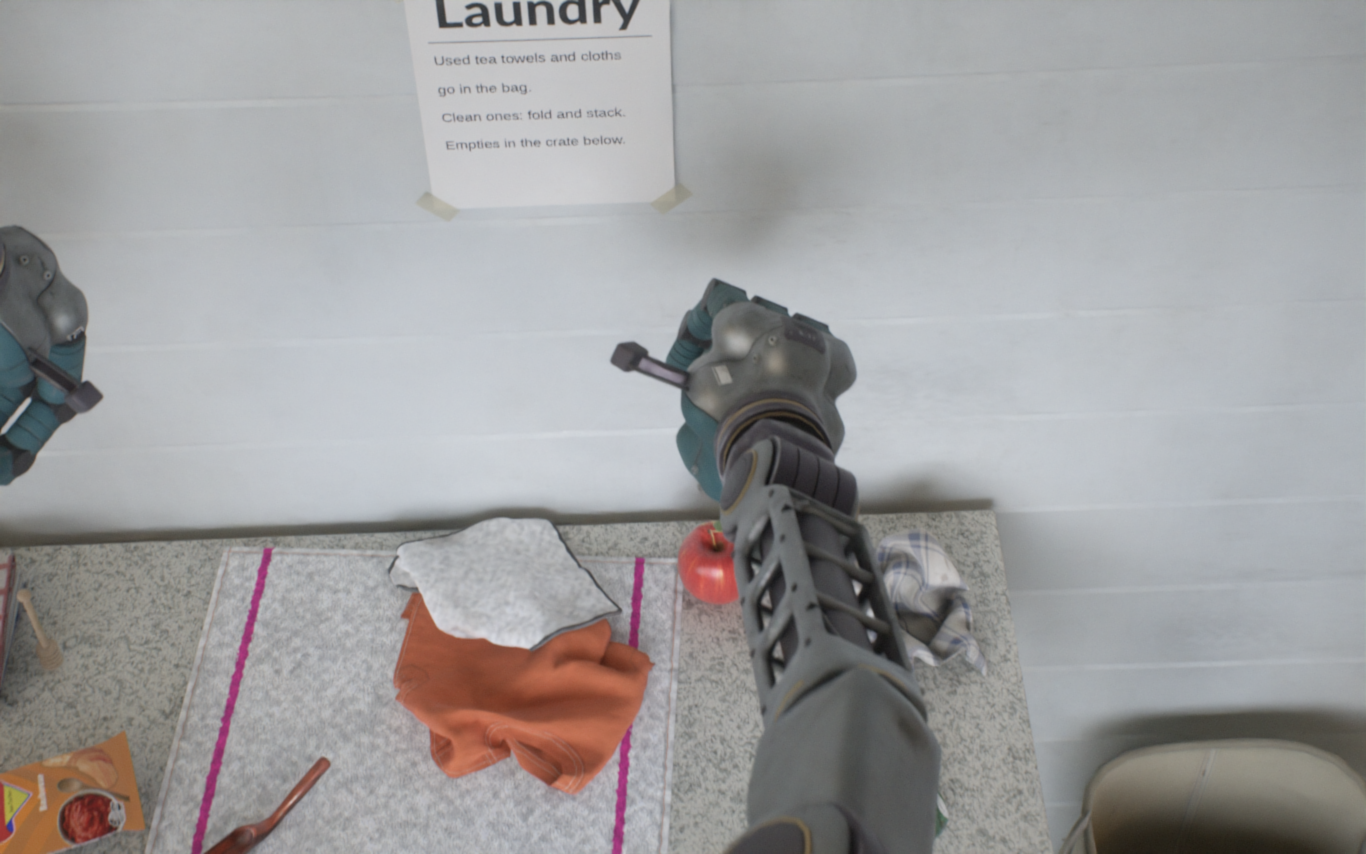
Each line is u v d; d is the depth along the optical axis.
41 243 1.639
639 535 2.193
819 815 1.080
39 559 2.188
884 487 2.209
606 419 2.119
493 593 2.106
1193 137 1.875
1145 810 2.581
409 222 1.920
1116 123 1.860
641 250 1.951
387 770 2.010
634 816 1.972
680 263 1.965
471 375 2.066
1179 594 2.359
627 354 1.610
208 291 1.973
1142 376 2.098
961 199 1.918
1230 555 2.311
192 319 1.999
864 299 2.007
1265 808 2.564
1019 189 1.912
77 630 2.129
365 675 2.081
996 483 2.210
